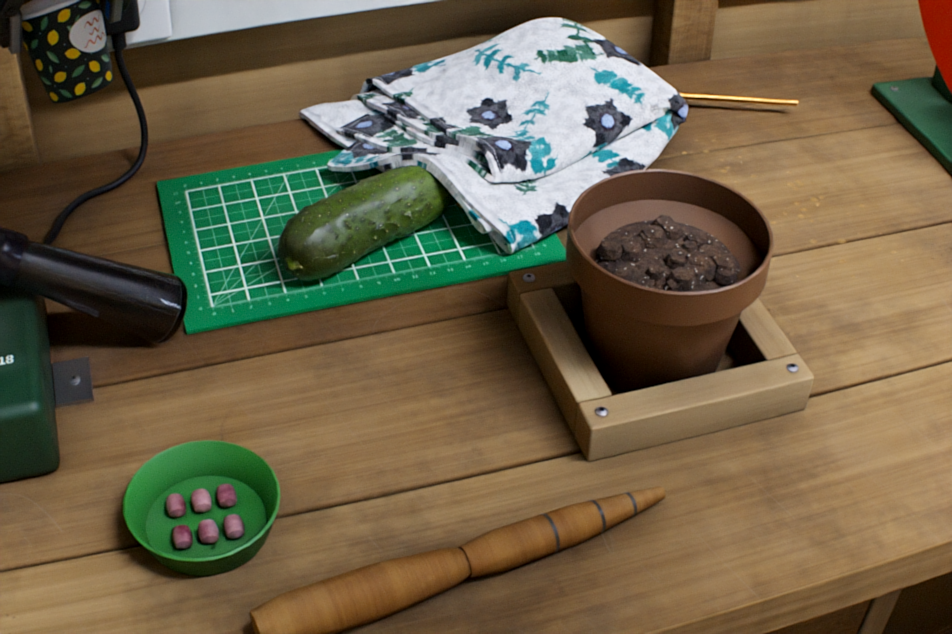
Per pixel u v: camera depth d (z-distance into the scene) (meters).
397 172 0.887
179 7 0.934
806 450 0.762
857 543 0.706
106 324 0.835
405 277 0.873
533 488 0.736
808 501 0.731
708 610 0.671
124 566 0.682
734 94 1.079
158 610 0.660
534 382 0.804
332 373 0.805
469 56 1.023
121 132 1.037
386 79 1.033
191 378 0.798
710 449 0.762
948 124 1.036
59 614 0.654
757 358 0.793
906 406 0.792
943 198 0.972
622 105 0.971
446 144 0.942
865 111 1.068
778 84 1.096
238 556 0.671
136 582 0.674
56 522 0.703
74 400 0.775
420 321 0.846
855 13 1.198
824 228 0.935
